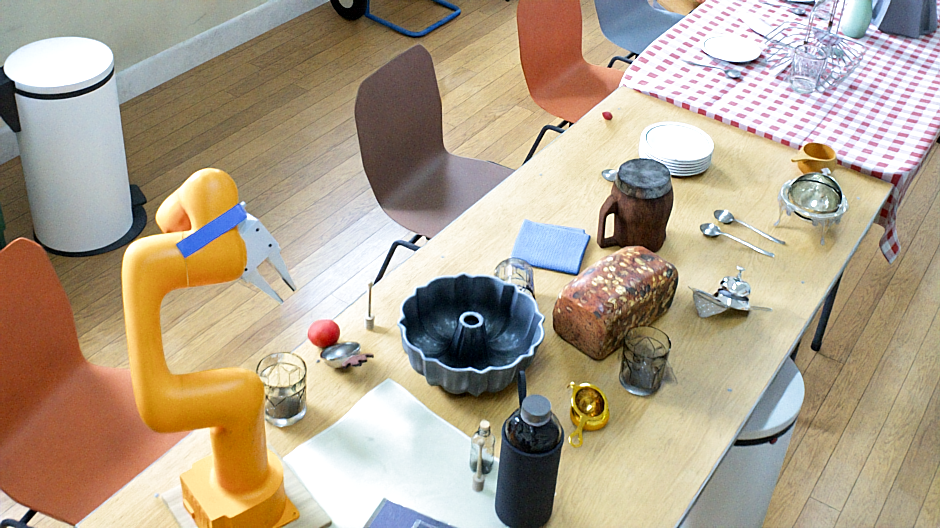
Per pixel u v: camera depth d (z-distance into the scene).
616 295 2.005
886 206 2.682
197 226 1.541
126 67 4.036
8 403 2.110
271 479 1.627
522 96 4.318
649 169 2.271
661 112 2.832
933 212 3.834
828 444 2.862
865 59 3.183
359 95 2.747
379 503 1.678
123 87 4.036
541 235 2.334
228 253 1.541
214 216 1.539
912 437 2.901
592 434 1.875
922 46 3.290
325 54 4.495
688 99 2.868
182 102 4.095
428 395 1.925
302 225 3.509
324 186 3.702
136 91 4.101
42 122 3.034
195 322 3.086
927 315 3.345
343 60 4.462
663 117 2.811
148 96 4.114
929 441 2.892
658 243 2.315
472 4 5.001
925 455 2.848
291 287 1.929
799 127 2.803
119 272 3.243
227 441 1.537
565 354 2.040
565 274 2.242
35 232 3.320
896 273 3.517
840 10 3.469
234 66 4.357
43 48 3.132
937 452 2.859
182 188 1.664
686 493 1.777
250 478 1.585
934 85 3.061
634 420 1.909
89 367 2.298
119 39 3.958
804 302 2.218
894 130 2.831
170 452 1.768
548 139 4.061
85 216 3.225
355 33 4.673
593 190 2.507
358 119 2.753
